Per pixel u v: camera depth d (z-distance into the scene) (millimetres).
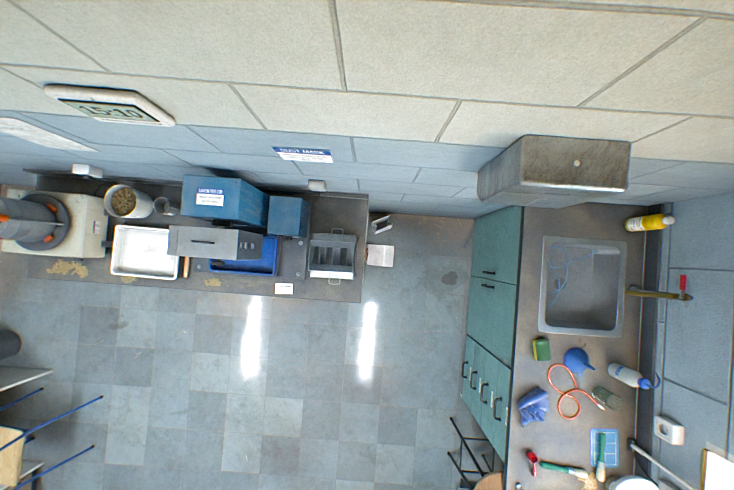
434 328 2384
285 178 1496
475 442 2366
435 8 420
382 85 619
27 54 608
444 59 525
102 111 771
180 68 611
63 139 1124
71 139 1130
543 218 1499
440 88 614
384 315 2385
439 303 2387
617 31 439
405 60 535
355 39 492
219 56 563
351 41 497
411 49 506
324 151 1041
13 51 601
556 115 686
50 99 806
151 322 2384
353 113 753
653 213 1465
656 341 1417
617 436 1476
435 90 623
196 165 1366
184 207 1319
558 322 1607
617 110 648
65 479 2359
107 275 1772
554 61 509
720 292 1188
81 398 2372
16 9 484
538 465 1475
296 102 717
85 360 2377
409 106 697
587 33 446
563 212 1500
